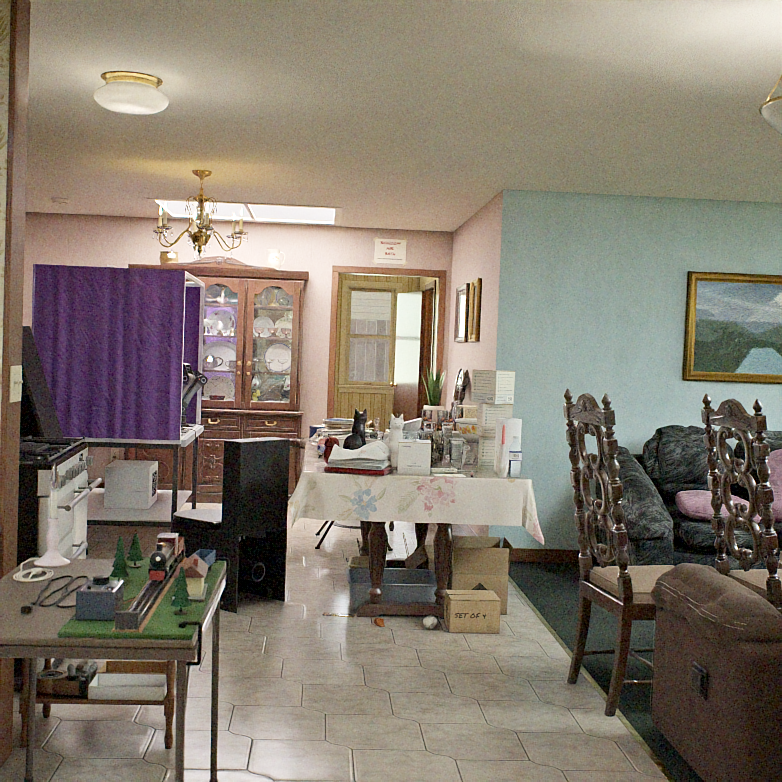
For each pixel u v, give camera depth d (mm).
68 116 5019
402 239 9238
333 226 9192
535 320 6784
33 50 3875
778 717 2985
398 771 3375
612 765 3493
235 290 8805
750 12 3145
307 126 5036
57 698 3460
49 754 3403
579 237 6781
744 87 4008
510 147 5358
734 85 3984
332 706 3959
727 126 4686
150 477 7036
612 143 5158
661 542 5859
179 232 9104
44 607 2577
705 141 5026
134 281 6483
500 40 3525
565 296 6791
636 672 4535
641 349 6839
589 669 4552
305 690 4130
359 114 4732
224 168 6353
